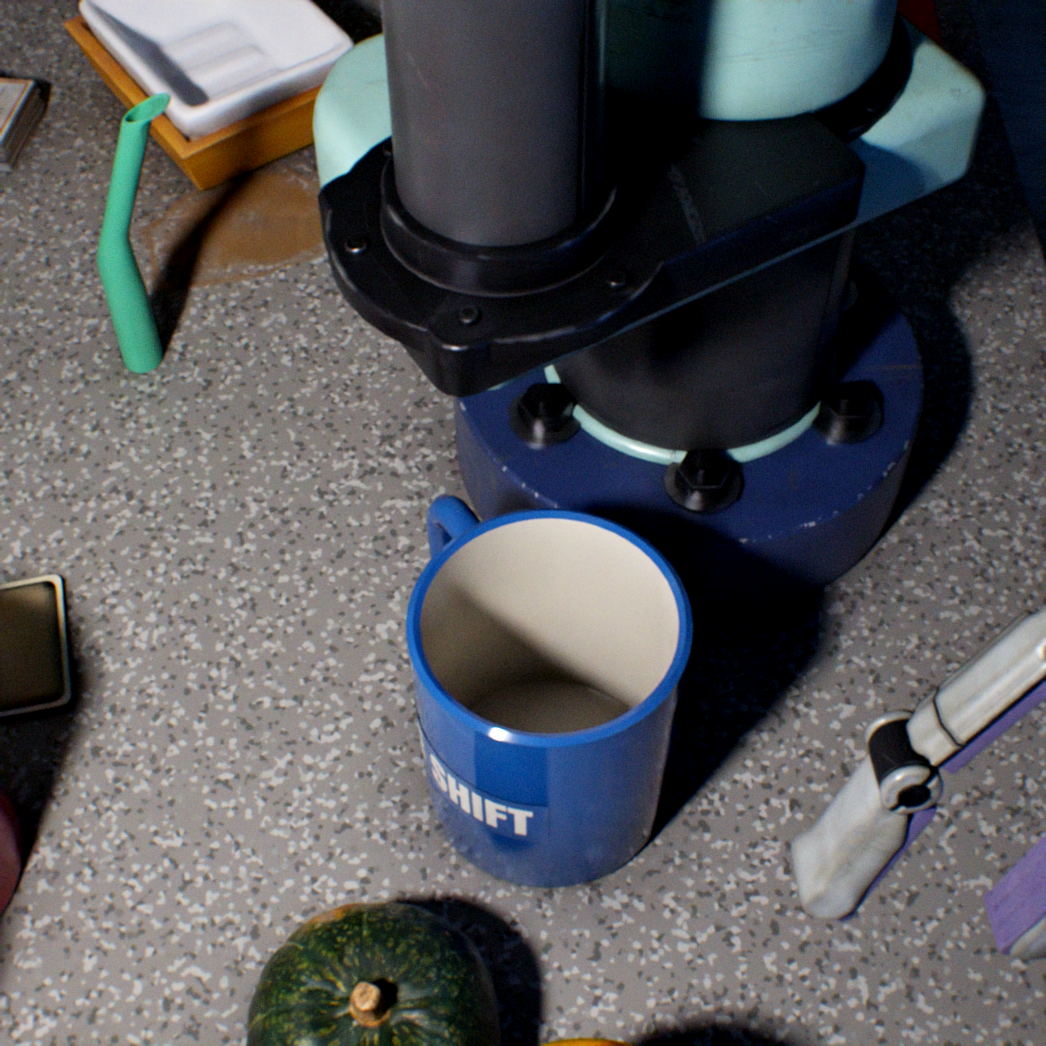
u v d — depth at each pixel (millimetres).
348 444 622
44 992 489
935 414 631
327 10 792
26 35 785
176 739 544
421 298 399
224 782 535
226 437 625
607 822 481
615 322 401
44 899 508
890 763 297
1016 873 335
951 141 471
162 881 513
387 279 404
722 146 434
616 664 529
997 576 584
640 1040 481
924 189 482
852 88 446
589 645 529
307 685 558
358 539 595
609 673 536
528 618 521
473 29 342
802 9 414
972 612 575
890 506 584
